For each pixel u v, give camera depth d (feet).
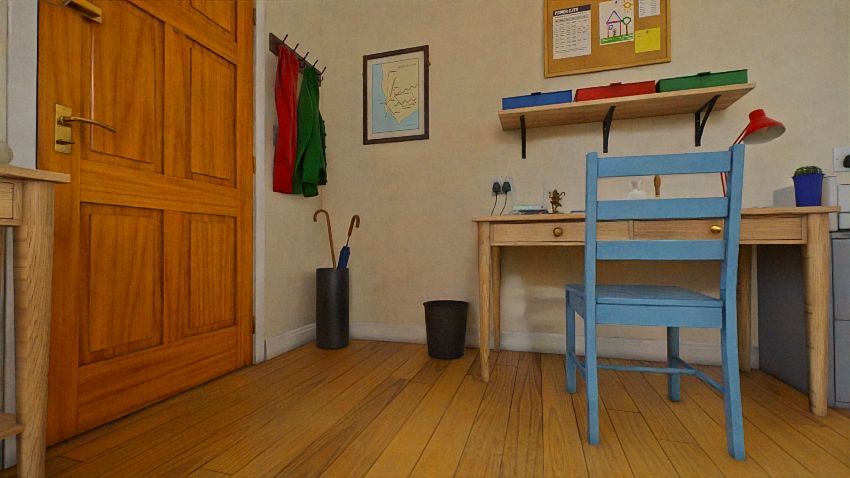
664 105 6.046
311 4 8.158
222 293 5.814
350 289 8.268
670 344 4.837
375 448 3.715
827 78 5.883
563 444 3.773
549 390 5.187
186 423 4.264
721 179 6.016
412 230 7.863
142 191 4.633
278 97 6.726
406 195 7.912
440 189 7.697
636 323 3.802
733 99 5.811
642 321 3.790
